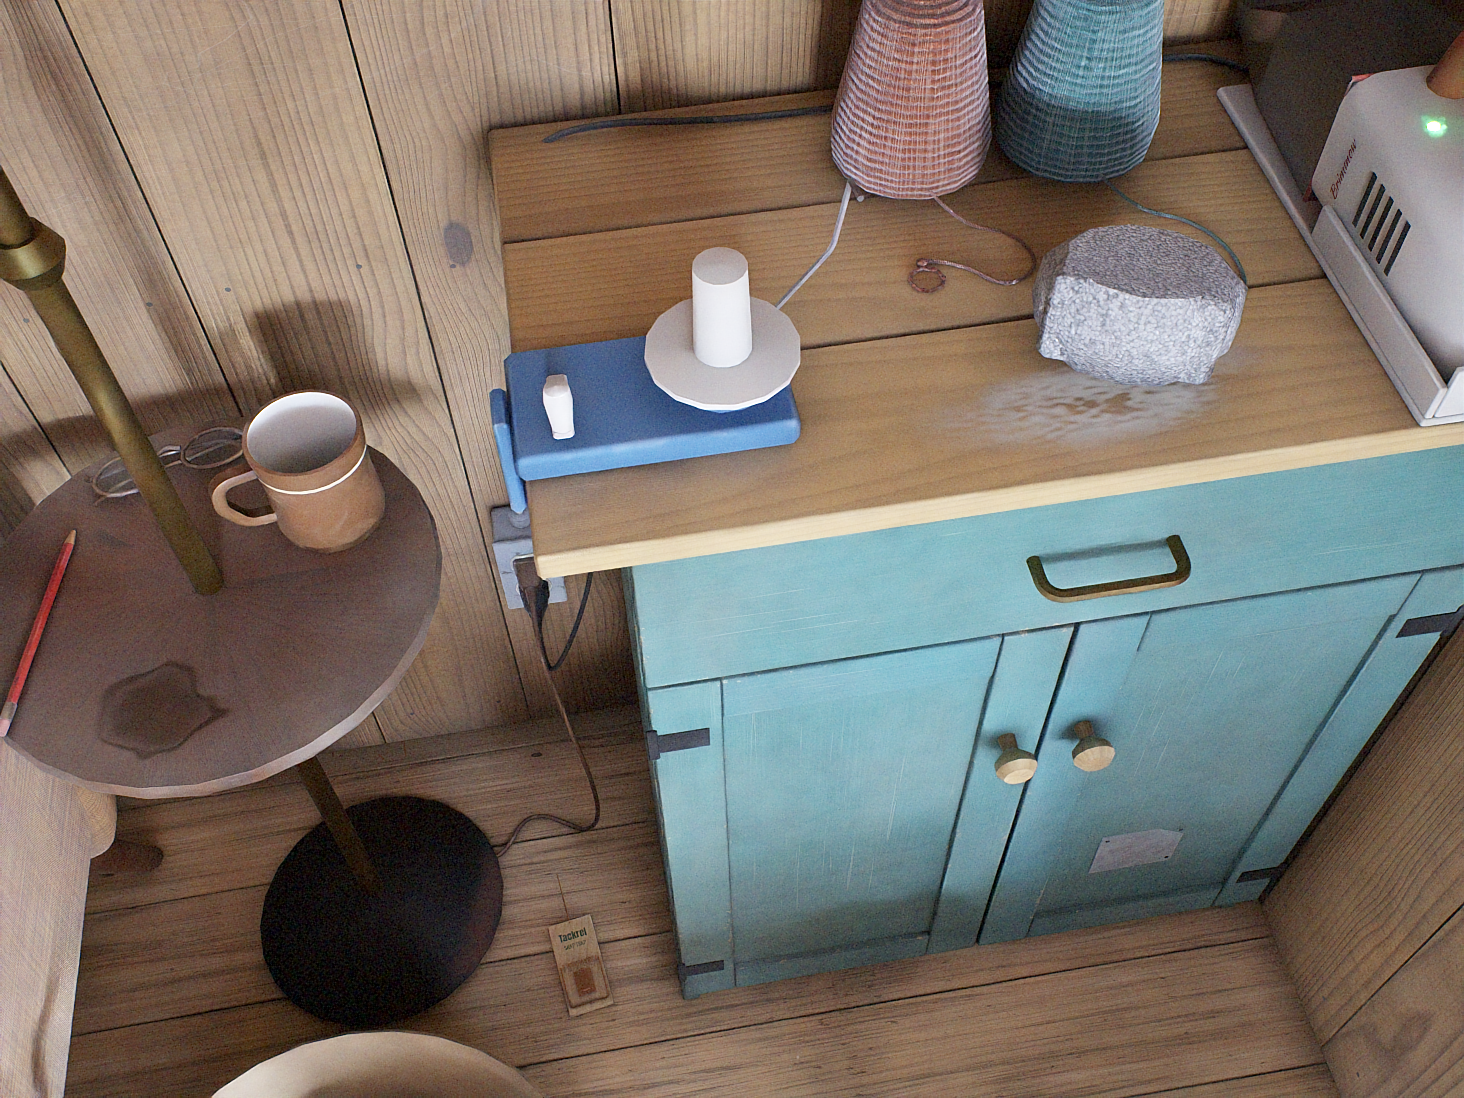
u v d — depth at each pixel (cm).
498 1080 125.6
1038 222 93.3
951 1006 145.0
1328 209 88.4
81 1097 141.4
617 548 78.3
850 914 131.1
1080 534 86.8
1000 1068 141.3
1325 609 99.3
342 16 92.4
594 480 80.9
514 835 156.4
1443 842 114.4
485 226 107.6
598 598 148.4
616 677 161.2
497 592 145.7
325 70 95.2
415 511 107.9
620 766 161.9
